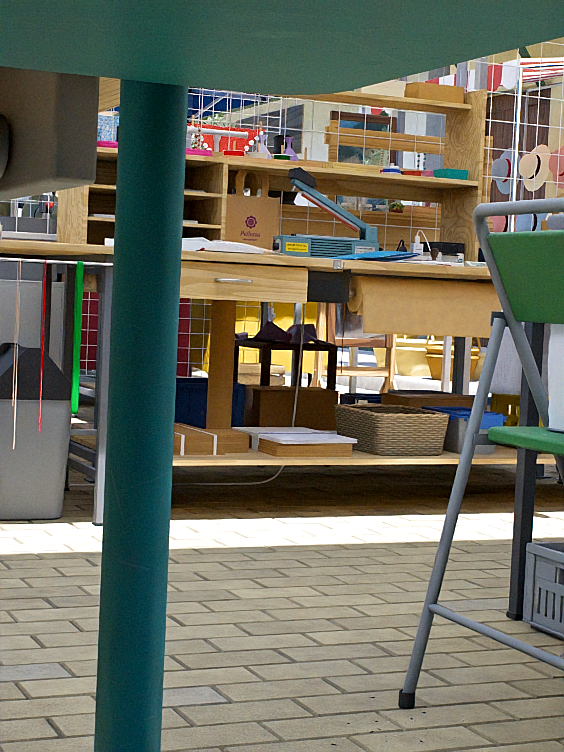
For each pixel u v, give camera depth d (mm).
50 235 4514
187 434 4094
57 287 4872
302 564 3440
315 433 4343
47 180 497
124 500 376
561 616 2772
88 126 494
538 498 4835
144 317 373
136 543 377
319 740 2083
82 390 6780
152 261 373
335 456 4206
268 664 2502
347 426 4457
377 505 4481
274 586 3165
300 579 3254
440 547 2271
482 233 2254
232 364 4560
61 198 4415
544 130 11909
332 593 3119
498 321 2280
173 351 380
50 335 4874
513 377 2952
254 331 8211
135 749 380
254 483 4823
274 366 6999
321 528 3991
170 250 375
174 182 374
